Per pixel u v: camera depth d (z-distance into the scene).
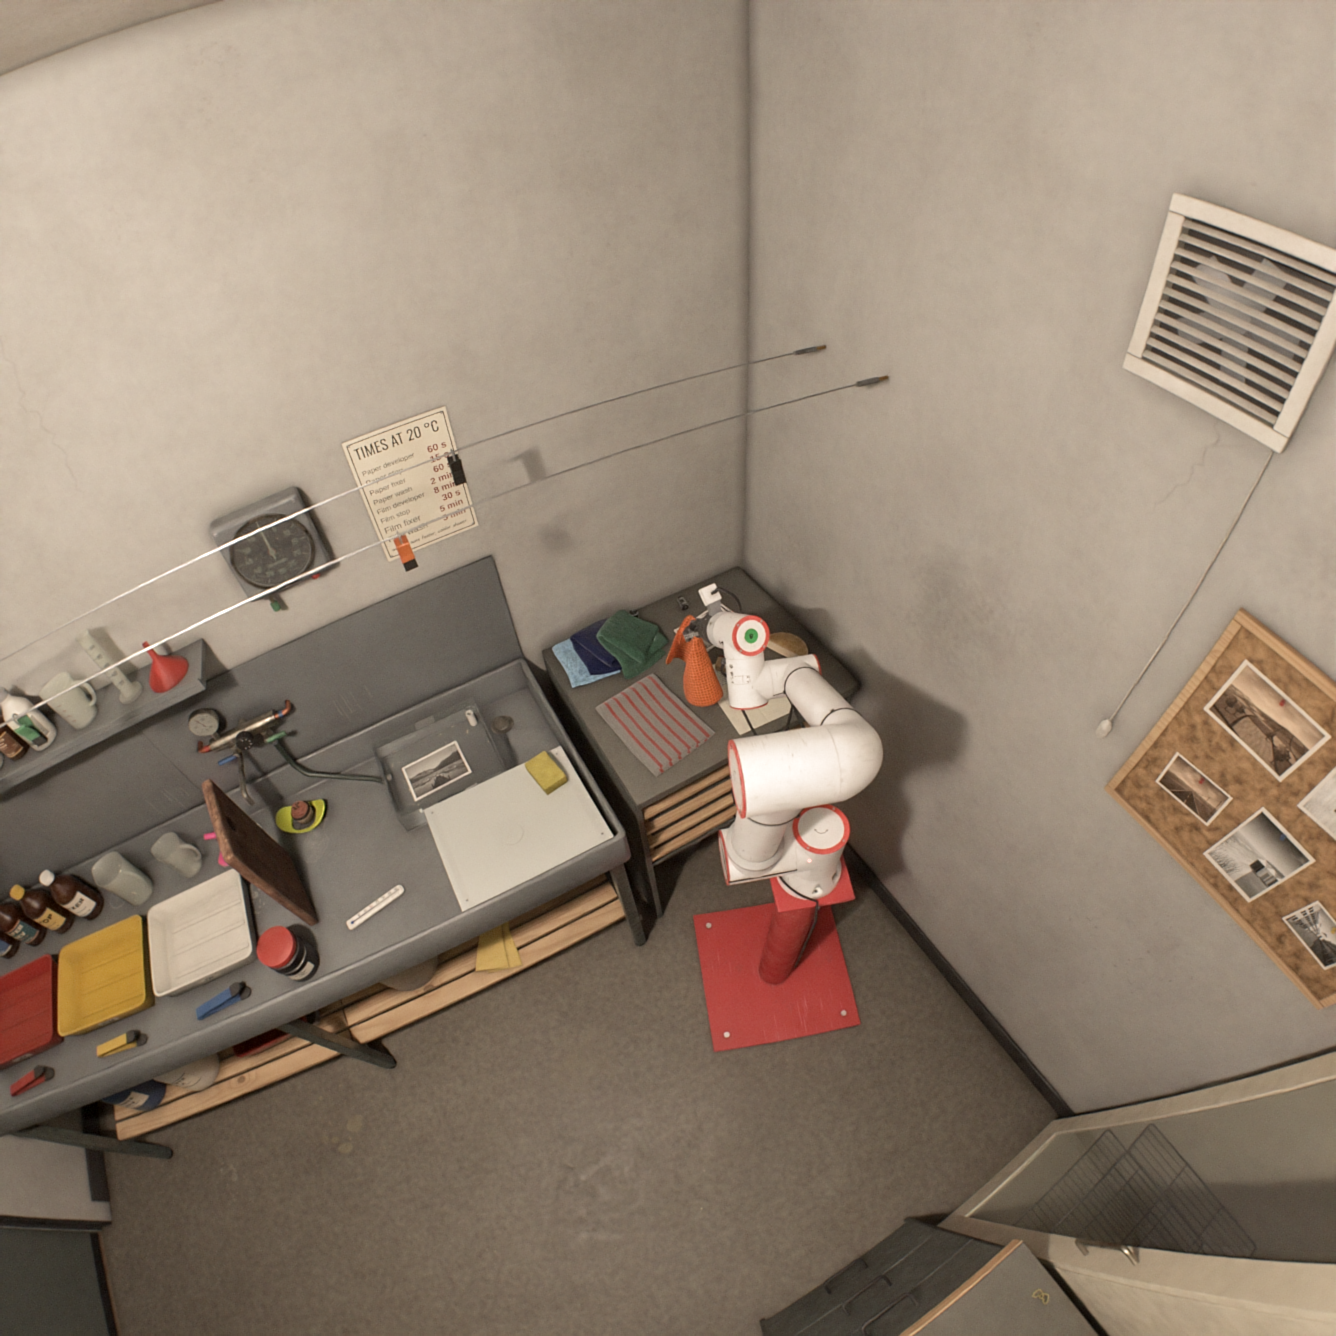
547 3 0.825
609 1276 1.387
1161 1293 0.535
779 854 1.186
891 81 0.839
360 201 0.923
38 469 0.853
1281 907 0.791
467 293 1.150
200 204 0.772
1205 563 0.782
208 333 0.918
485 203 1.044
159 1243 1.284
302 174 0.837
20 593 0.946
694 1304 1.325
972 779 1.513
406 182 0.942
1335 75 0.344
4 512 0.847
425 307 1.124
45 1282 0.939
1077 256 0.752
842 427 1.423
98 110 0.581
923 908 1.976
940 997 1.944
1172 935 1.050
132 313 0.813
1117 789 1.081
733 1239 1.459
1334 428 0.539
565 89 0.958
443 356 1.212
